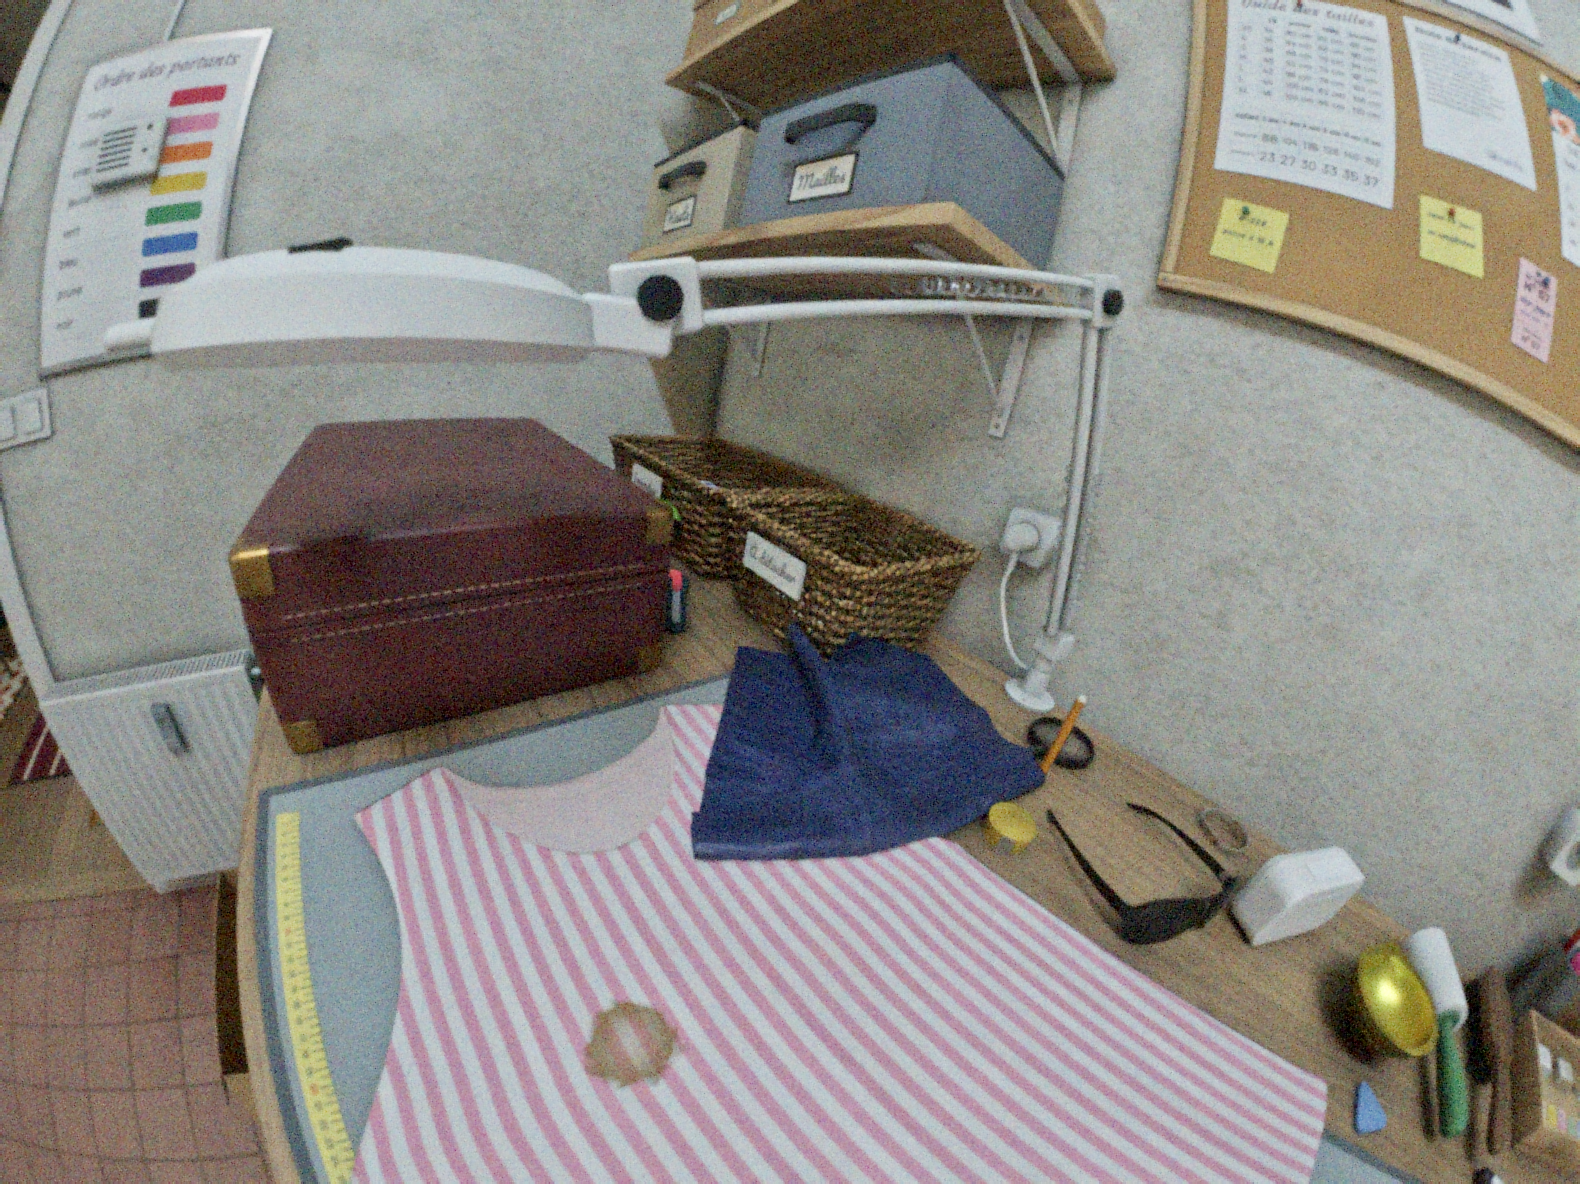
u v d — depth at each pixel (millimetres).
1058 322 571
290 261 95
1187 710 520
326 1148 92
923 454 765
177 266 347
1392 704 334
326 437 489
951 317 685
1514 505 210
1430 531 292
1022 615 680
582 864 290
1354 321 305
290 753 286
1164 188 426
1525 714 203
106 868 475
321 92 375
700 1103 177
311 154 424
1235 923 307
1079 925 311
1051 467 617
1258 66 272
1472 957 199
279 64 294
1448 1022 127
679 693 484
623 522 418
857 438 860
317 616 272
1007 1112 184
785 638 606
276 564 241
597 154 728
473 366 782
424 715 358
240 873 190
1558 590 171
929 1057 214
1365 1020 165
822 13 436
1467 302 202
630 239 854
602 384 963
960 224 370
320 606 272
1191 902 274
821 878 320
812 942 275
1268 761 445
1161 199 433
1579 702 143
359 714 317
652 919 268
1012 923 302
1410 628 317
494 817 304
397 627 318
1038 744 504
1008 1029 231
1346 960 250
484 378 805
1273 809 439
